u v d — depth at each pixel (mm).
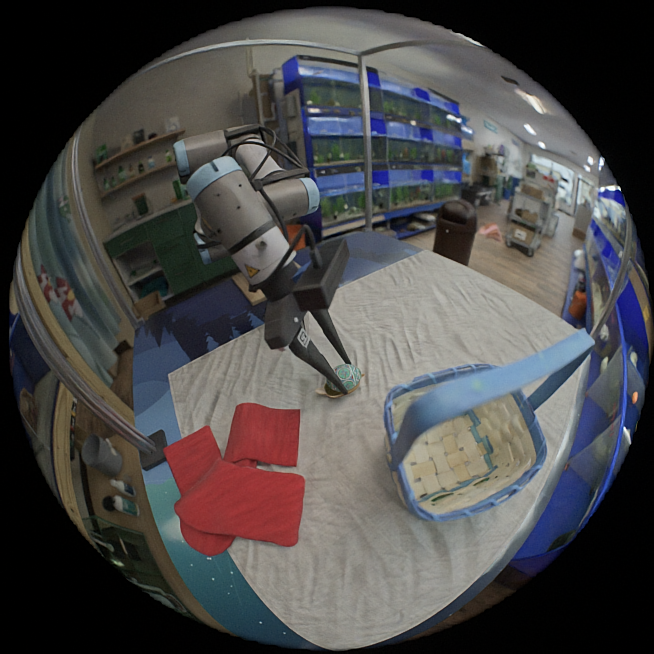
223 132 315
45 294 497
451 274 648
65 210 686
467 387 108
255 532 203
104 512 551
